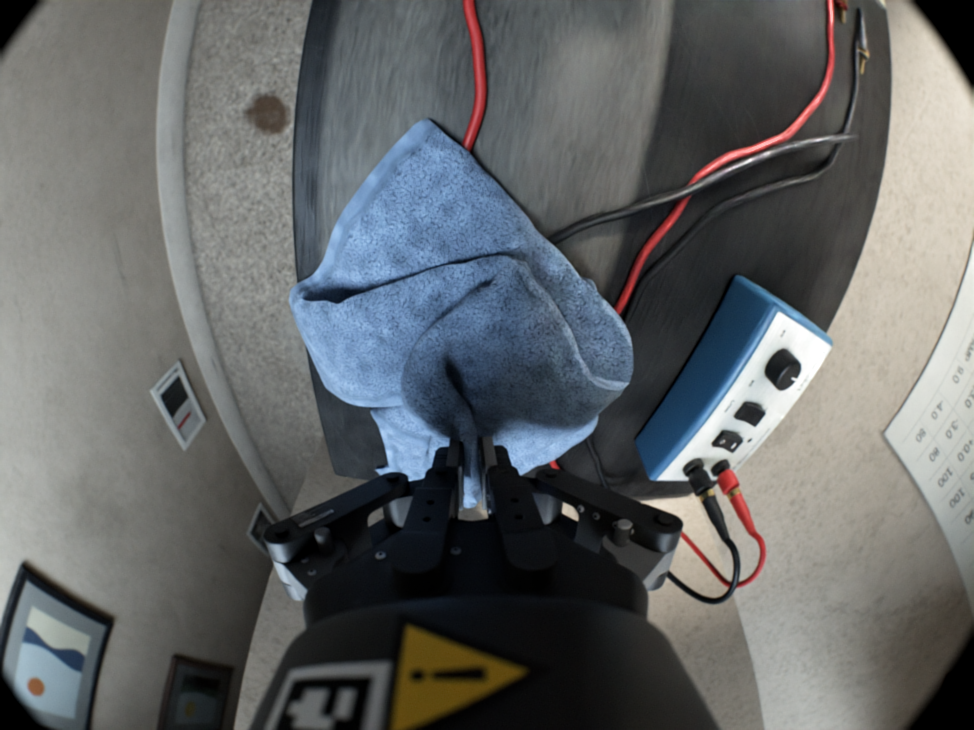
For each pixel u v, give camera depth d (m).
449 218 0.128
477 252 0.134
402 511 0.111
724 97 0.093
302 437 1.520
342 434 0.231
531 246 0.131
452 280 0.131
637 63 0.093
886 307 0.110
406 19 0.085
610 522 0.087
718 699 0.126
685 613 0.214
